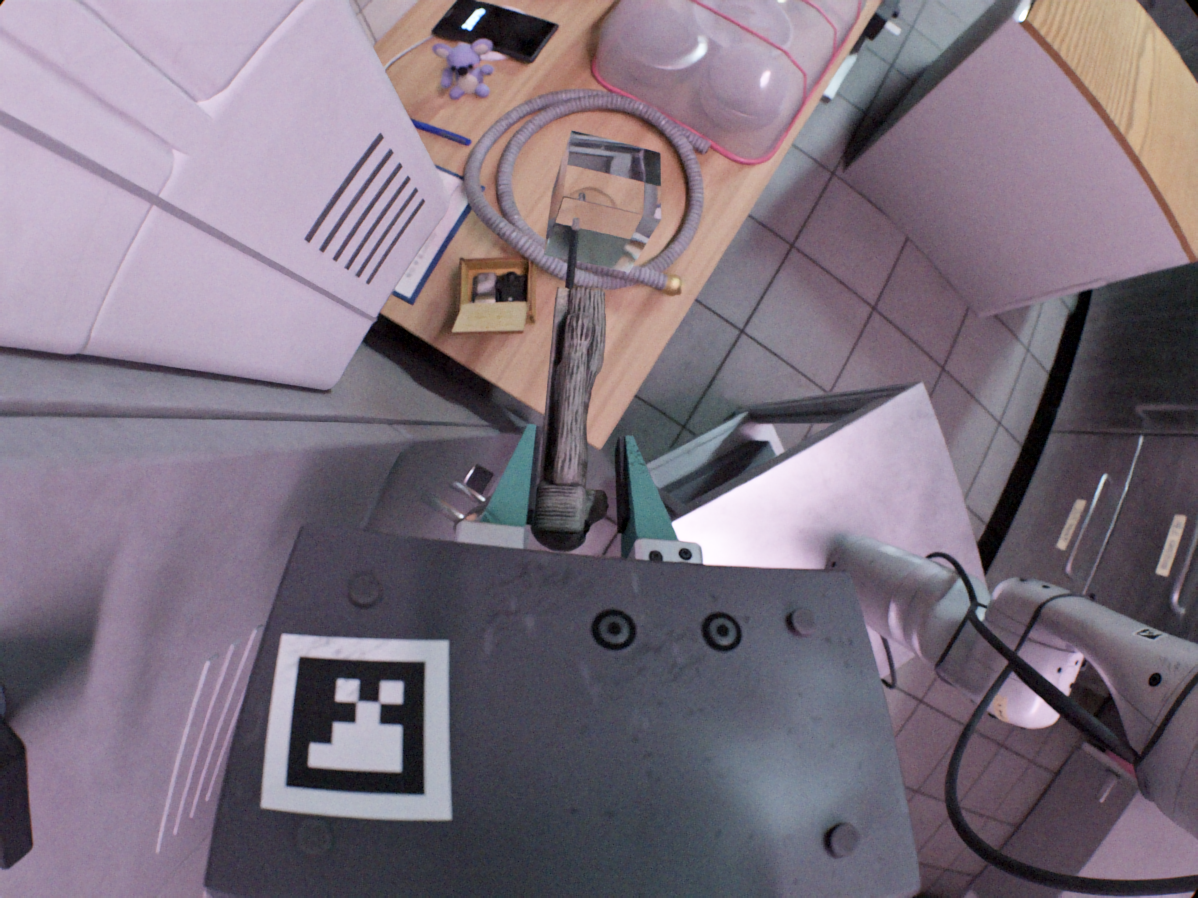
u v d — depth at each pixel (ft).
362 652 0.254
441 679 0.253
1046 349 4.399
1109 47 1.681
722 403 4.263
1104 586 2.678
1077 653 0.811
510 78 1.722
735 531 1.864
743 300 4.231
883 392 2.054
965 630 1.184
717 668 0.285
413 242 0.642
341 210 0.453
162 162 0.227
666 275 1.687
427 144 1.723
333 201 0.429
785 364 4.271
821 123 4.184
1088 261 2.680
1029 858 4.211
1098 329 3.730
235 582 0.448
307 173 0.371
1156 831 2.741
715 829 0.219
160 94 0.192
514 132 1.736
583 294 0.565
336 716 0.227
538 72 1.726
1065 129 2.054
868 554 1.673
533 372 1.783
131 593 0.277
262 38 0.231
